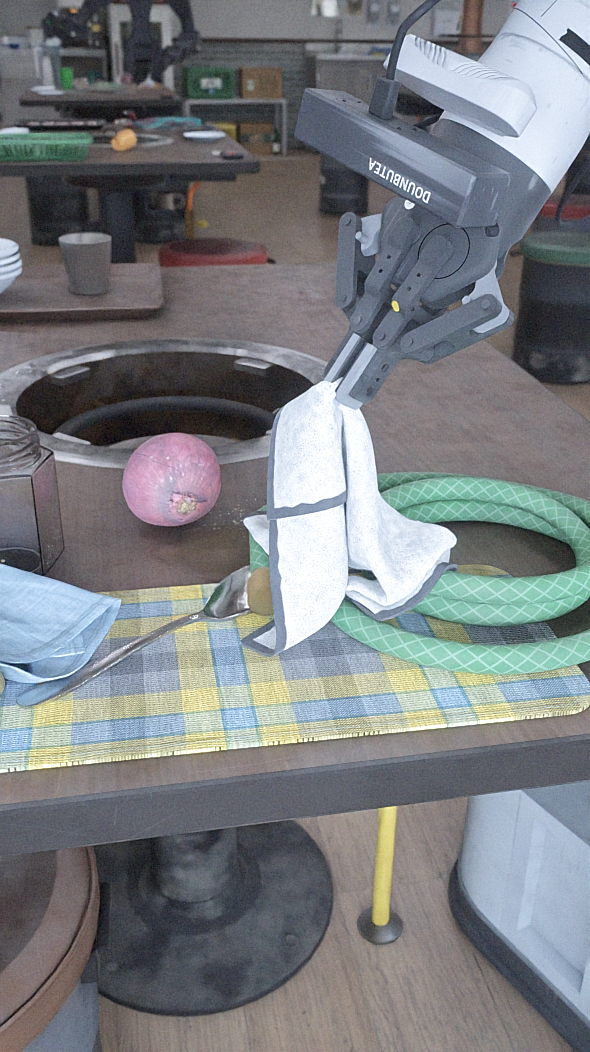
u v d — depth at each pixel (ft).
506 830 3.825
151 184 10.449
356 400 1.912
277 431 1.985
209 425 3.965
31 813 1.593
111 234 10.810
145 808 1.634
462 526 2.497
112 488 2.675
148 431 3.957
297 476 1.922
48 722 1.764
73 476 2.742
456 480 2.468
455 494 2.466
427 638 1.918
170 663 1.931
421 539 2.068
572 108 1.686
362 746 1.731
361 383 1.869
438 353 1.839
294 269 5.089
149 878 4.336
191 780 1.648
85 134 9.366
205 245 9.992
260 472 2.782
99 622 2.052
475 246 1.759
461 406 3.286
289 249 17.165
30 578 2.087
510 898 3.911
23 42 28.163
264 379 3.773
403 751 1.720
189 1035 3.819
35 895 2.557
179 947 4.105
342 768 1.683
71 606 2.051
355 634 1.982
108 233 10.815
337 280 1.917
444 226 1.802
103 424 3.850
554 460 2.885
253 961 4.073
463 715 1.797
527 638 2.026
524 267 10.689
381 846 4.043
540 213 12.910
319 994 3.986
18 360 3.671
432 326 1.781
